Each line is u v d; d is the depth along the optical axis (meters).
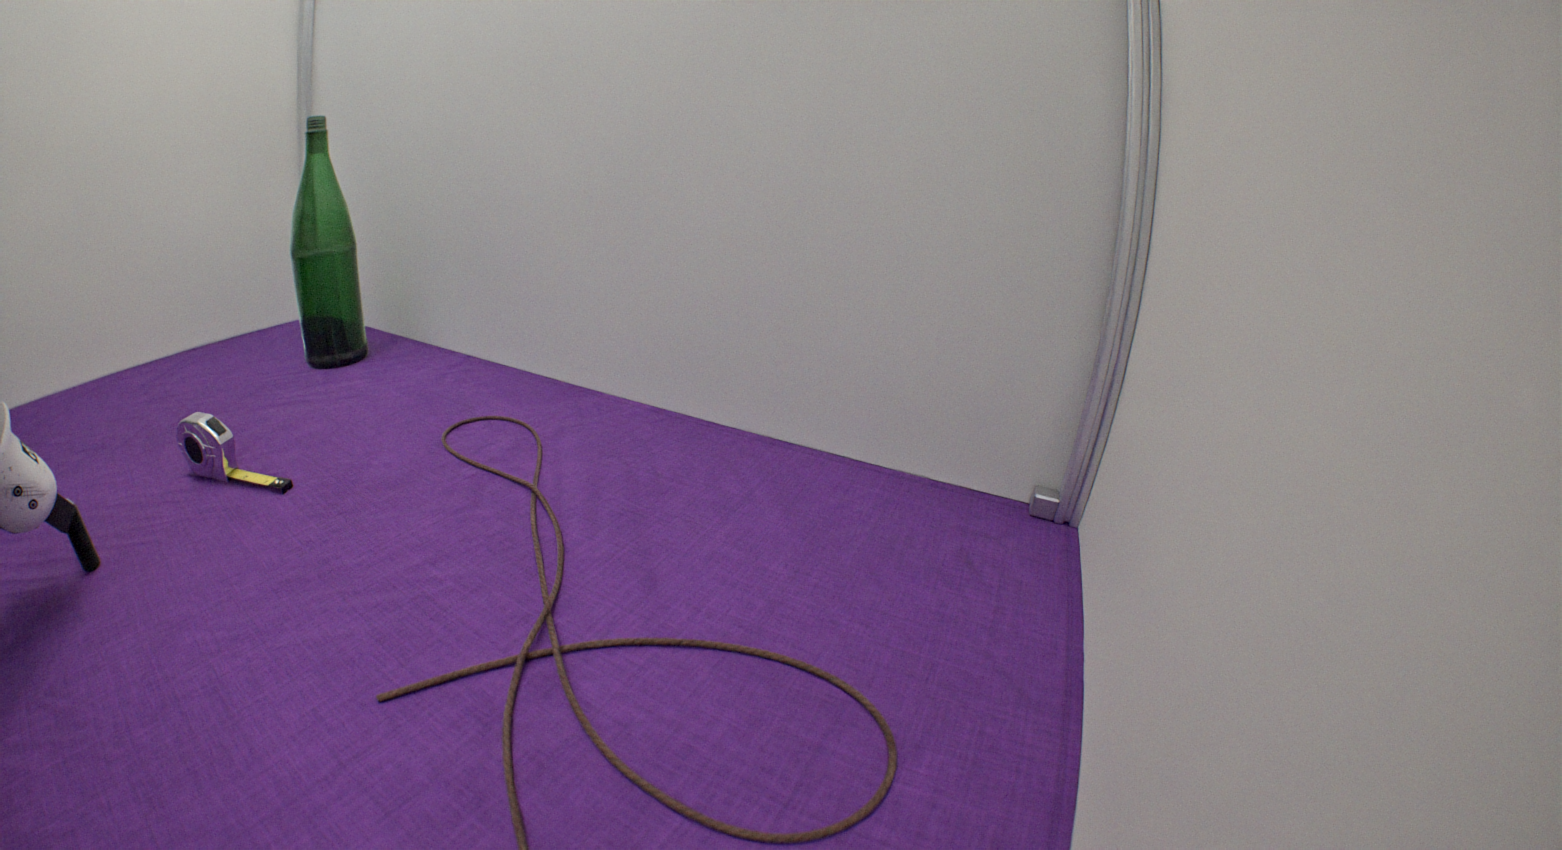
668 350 0.525
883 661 0.250
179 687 0.191
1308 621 0.067
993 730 0.201
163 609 0.237
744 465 0.444
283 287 0.852
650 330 0.530
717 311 0.485
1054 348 0.342
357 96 0.703
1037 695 0.215
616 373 0.568
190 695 0.189
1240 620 0.098
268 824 0.143
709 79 0.425
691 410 0.530
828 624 0.277
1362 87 0.055
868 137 0.374
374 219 0.746
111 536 0.285
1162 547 0.175
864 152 0.379
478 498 0.387
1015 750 0.188
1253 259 0.128
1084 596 0.272
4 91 0.355
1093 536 0.293
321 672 0.224
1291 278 0.101
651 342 0.533
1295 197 0.097
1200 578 0.132
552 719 0.219
